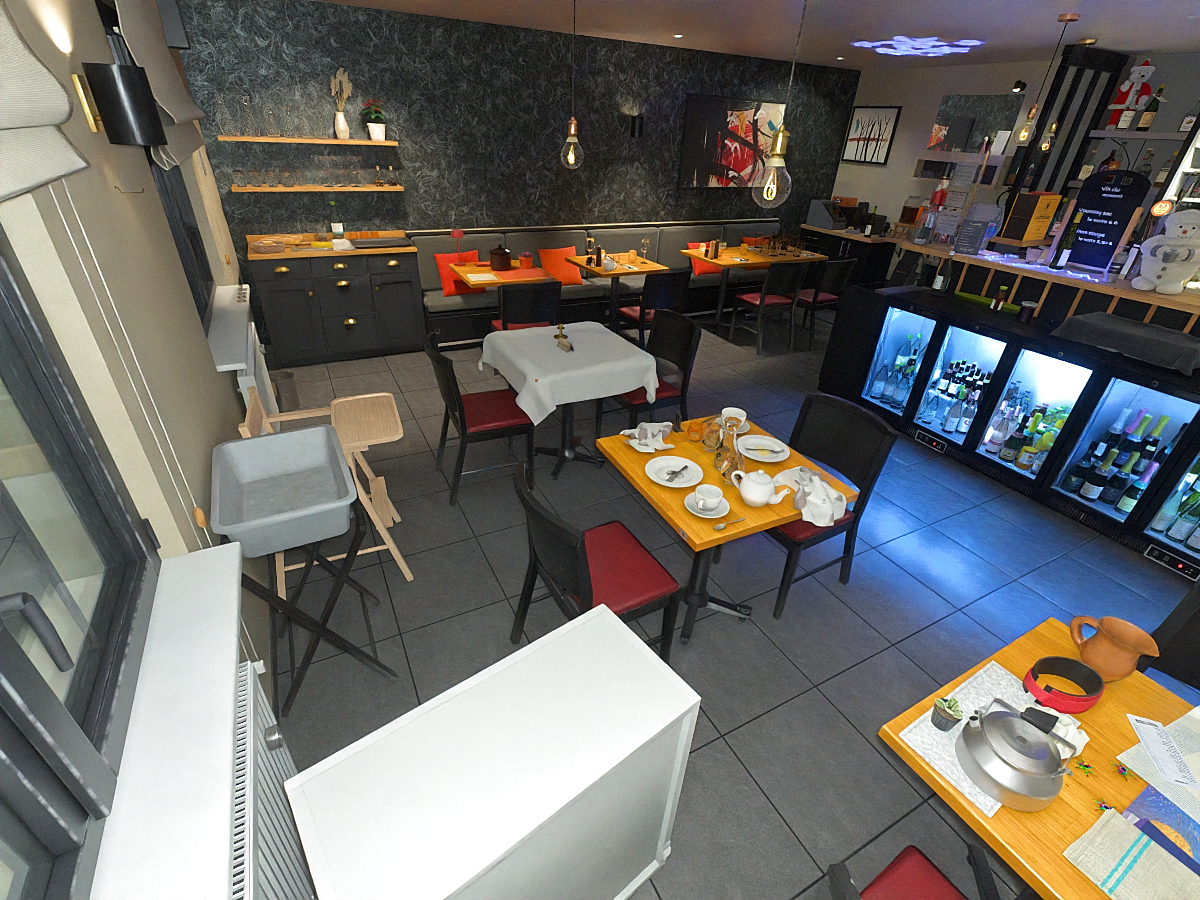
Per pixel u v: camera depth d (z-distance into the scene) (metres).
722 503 1.850
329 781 1.031
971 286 3.879
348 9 3.983
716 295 6.137
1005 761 1.047
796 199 6.676
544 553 1.777
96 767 0.814
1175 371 2.779
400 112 4.417
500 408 3.044
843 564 2.577
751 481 1.835
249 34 3.806
